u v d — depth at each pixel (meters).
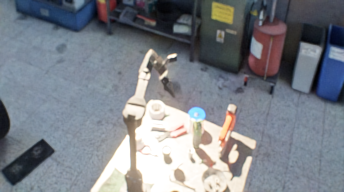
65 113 3.568
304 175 3.093
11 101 3.673
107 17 4.590
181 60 4.320
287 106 3.759
